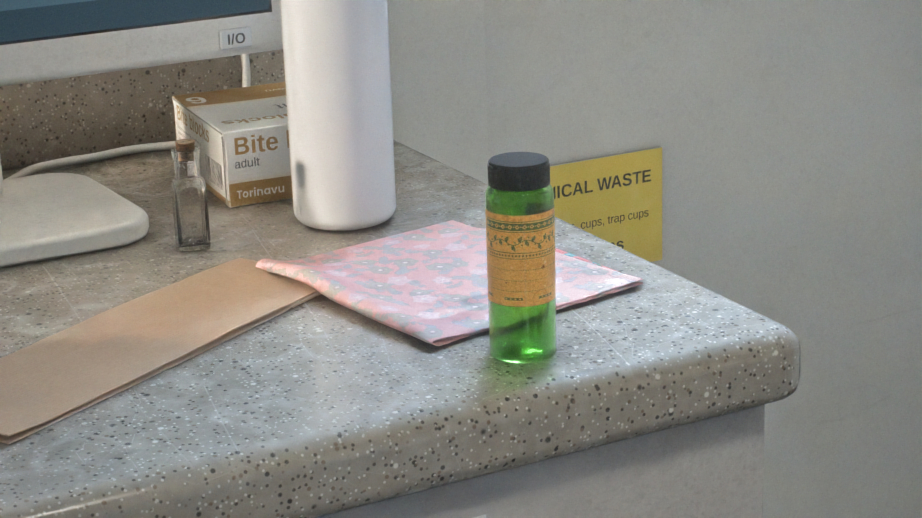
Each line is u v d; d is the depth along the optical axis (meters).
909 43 1.672
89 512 0.787
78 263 1.090
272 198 1.198
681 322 0.961
